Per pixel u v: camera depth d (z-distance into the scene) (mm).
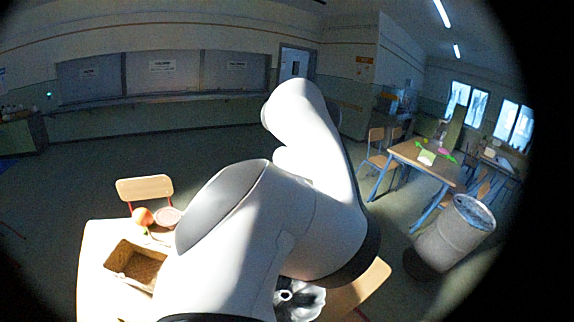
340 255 102
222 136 3374
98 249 480
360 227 120
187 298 58
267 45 3412
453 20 1263
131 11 2076
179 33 2661
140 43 2455
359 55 3018
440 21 1540
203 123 3608
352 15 2821
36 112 1811
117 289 343
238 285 68
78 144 2503
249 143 3150
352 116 3502
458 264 592
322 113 267
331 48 3625
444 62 3328
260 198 105
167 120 3271
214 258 82
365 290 393
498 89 1794
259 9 2976
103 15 1877
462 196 709
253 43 3283
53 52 1712
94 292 290
